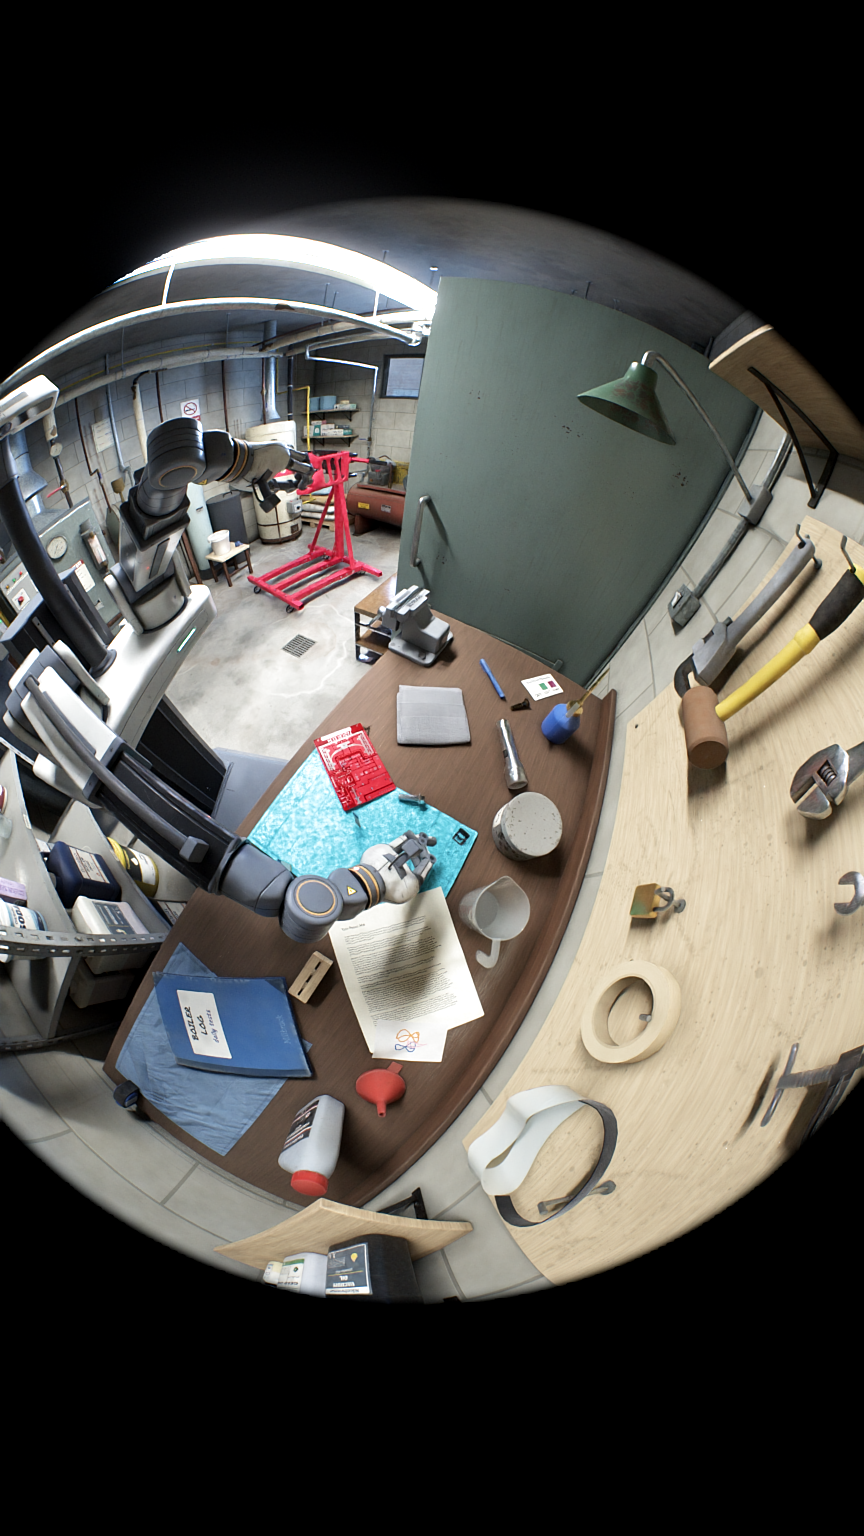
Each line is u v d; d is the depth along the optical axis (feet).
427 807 1.891
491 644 2.752
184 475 0.492
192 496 5.014
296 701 5.665
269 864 0.912
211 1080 0.775
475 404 1.391
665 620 1.838
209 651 6.093
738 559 0.863
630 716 1.998
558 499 1.923
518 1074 0.772
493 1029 1.218
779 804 0.450
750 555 0.737
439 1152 0.580
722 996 0.322
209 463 0.532
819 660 0.322
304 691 5.802
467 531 2.605
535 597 2.935
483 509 2.327
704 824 0.792
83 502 1.909
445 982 1.387
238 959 1.279
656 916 0.803
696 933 0.569
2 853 0.714
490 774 2.074
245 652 6.167
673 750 1.207
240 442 0.575
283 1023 1.097
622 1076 0.397
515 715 2.359
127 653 1.430
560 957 1.296
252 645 6.294
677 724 1.245
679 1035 0.355
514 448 1.664
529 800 1.757
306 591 6.840
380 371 4.505
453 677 2.467
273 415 4.730
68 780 0.955
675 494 1.266
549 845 1.629
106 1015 1.010
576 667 3.430
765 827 0.482
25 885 0.738
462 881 1.701
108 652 1.345
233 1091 0.773
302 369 4.248
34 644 0.755
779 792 0.463
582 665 3.359
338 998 1.273
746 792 0.623
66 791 0.940
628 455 1.234
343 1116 0.769
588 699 2.597
